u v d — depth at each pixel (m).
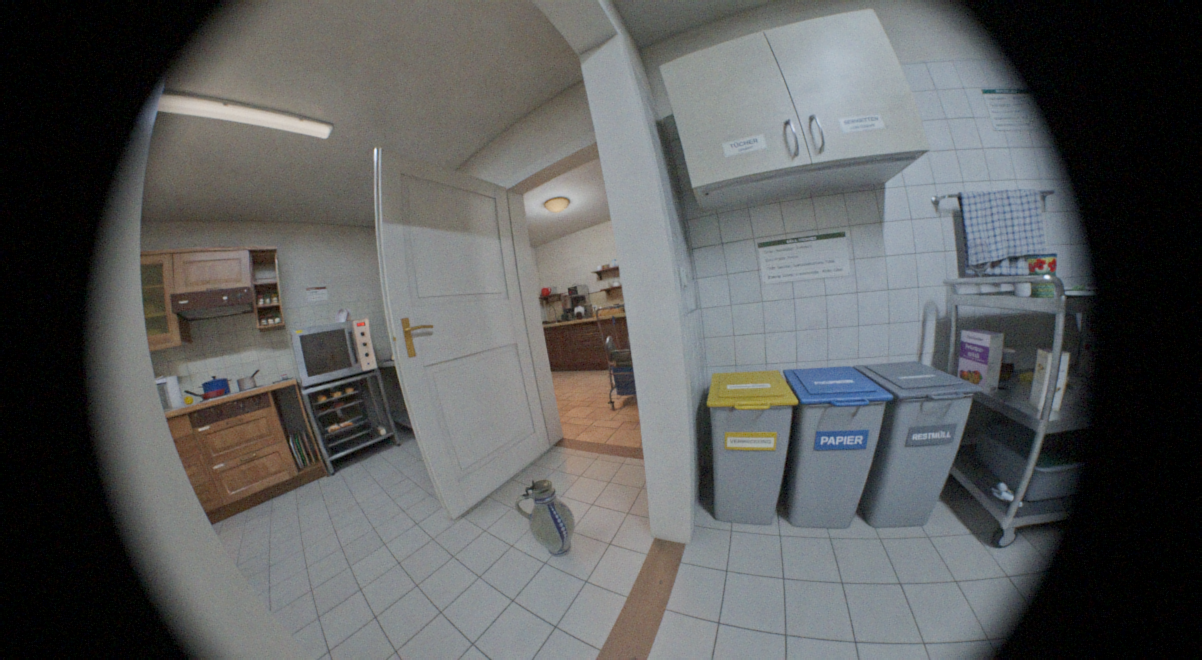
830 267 0.895
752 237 1.050
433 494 1.415
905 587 0.380
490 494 1.405
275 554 0.735
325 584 0.662
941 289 0.638
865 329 0.860
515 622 0.631
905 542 0.505
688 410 0.803
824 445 0.693
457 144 1.641
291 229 1.700
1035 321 0.378
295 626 0.442
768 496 0.827
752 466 0.840
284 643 0.085
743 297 1.130
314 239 1.914
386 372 2.636
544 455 1.832
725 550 0.800
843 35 0.416
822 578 0.549
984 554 0.291
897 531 0.558
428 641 0.532
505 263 1.657
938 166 0.529
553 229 4.254
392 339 1.038
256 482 1.101
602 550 0.931
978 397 0.452
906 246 0.696
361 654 0.433
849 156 0.557
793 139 0.636
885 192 0.693
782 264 1.005
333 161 1.283
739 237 1.080
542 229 4.153
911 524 0.539
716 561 0.764
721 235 1.120
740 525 0.898
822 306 0.949
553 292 5.112
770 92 0.621
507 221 1.677
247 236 1.347
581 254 4.636
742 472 0.864
